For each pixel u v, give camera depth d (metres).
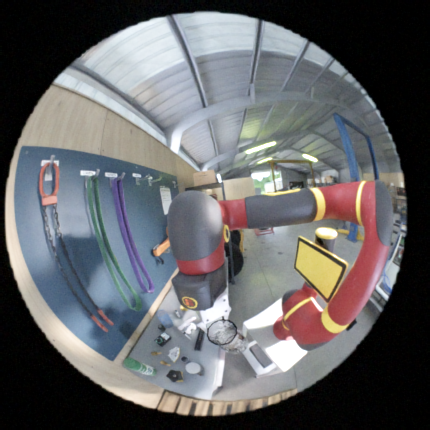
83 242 0.291
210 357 0.264
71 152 0.207
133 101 0.739
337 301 0.077
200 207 0.154
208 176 1.713
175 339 0.389
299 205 0.200
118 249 0.492
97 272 0.322
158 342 0.338
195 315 0.591
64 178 0.200
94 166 0.361
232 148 4.167
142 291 0.574
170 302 0.726
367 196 0.054
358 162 2.304
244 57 0.417
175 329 0.469
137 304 0.448
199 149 3.264
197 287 0.125
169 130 1.585
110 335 0.198
